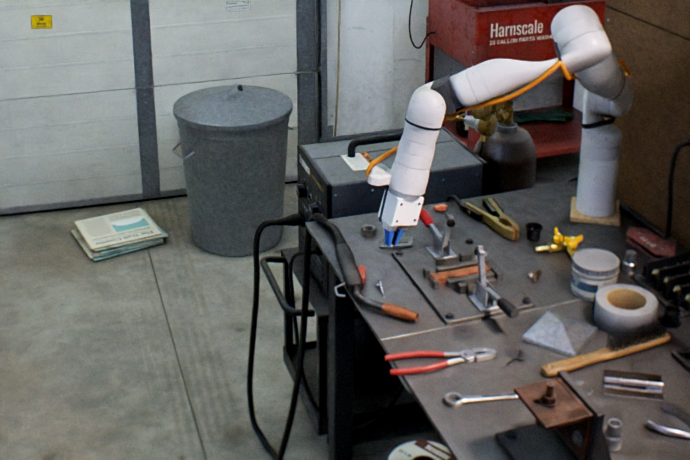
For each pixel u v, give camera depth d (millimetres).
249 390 2604
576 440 1276
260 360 2981
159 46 4033
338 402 2176
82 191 4093
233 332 3146
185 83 4103
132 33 3989
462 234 2051
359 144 2502
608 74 1814
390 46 4361
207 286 3451
